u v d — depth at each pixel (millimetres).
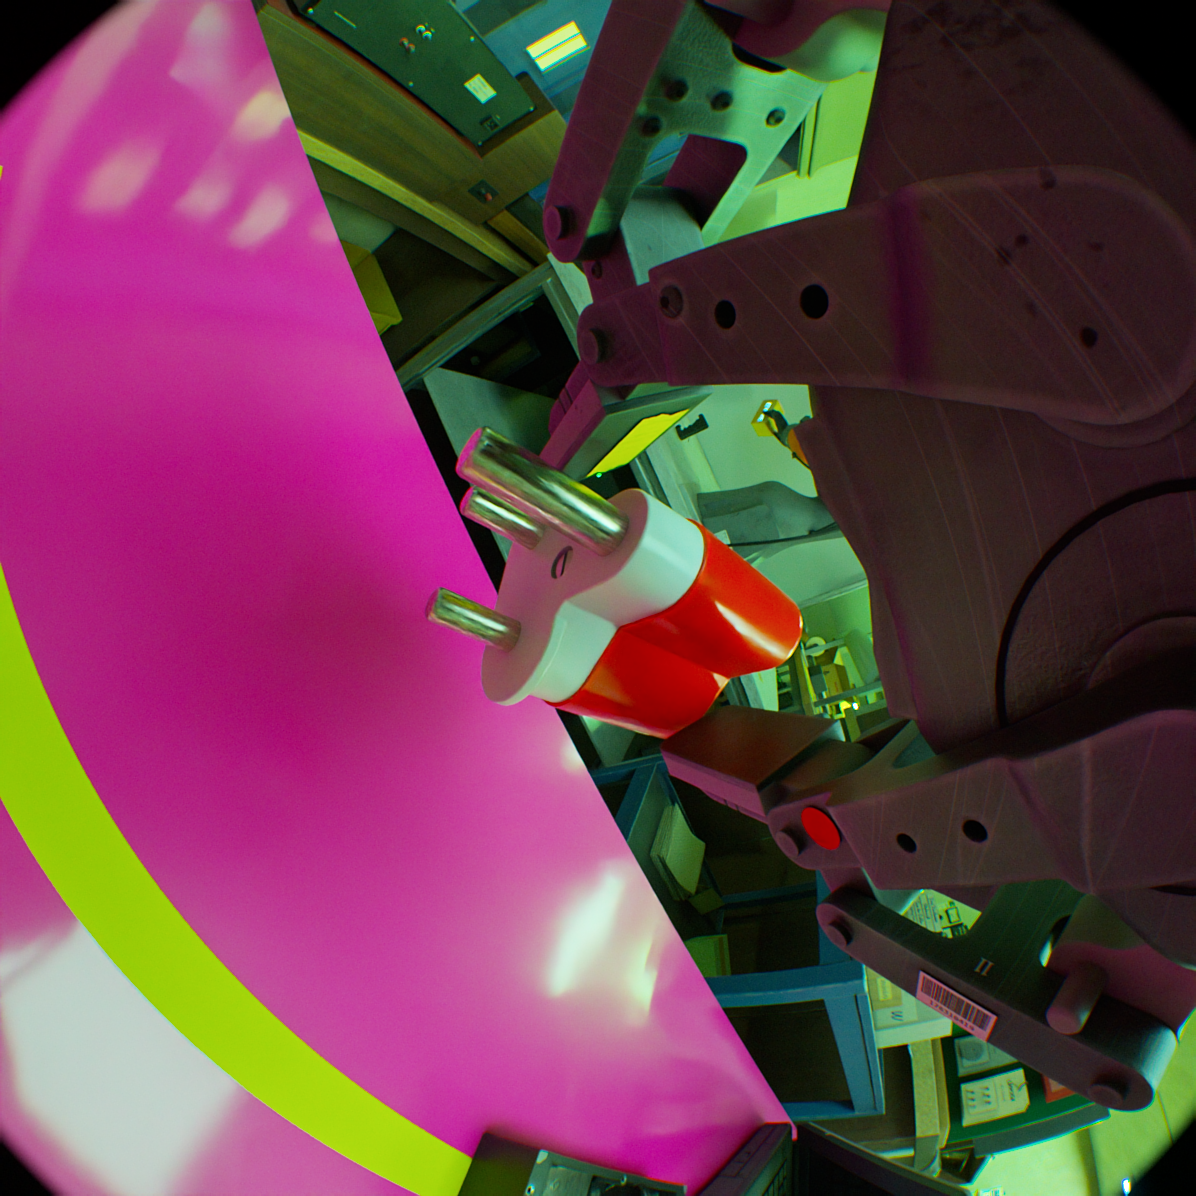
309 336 165
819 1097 543
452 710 182
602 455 91
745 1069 300
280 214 157
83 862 59
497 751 197
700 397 75
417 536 196
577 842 223
